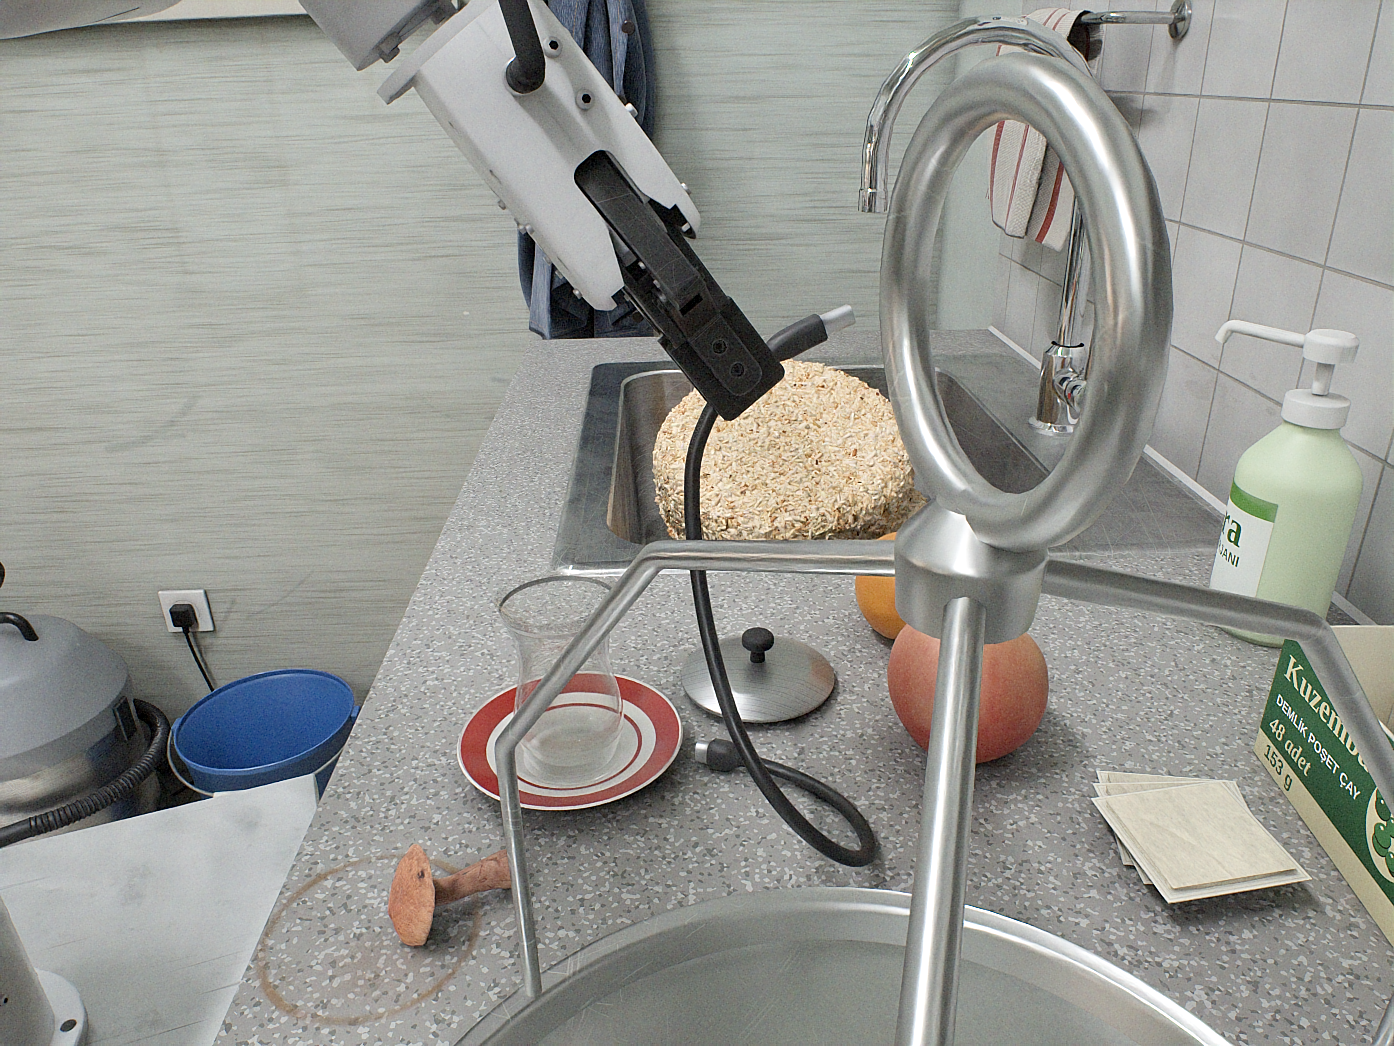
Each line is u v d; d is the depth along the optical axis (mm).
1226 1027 350
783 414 871
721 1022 354
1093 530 730
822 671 550
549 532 746
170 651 1799
